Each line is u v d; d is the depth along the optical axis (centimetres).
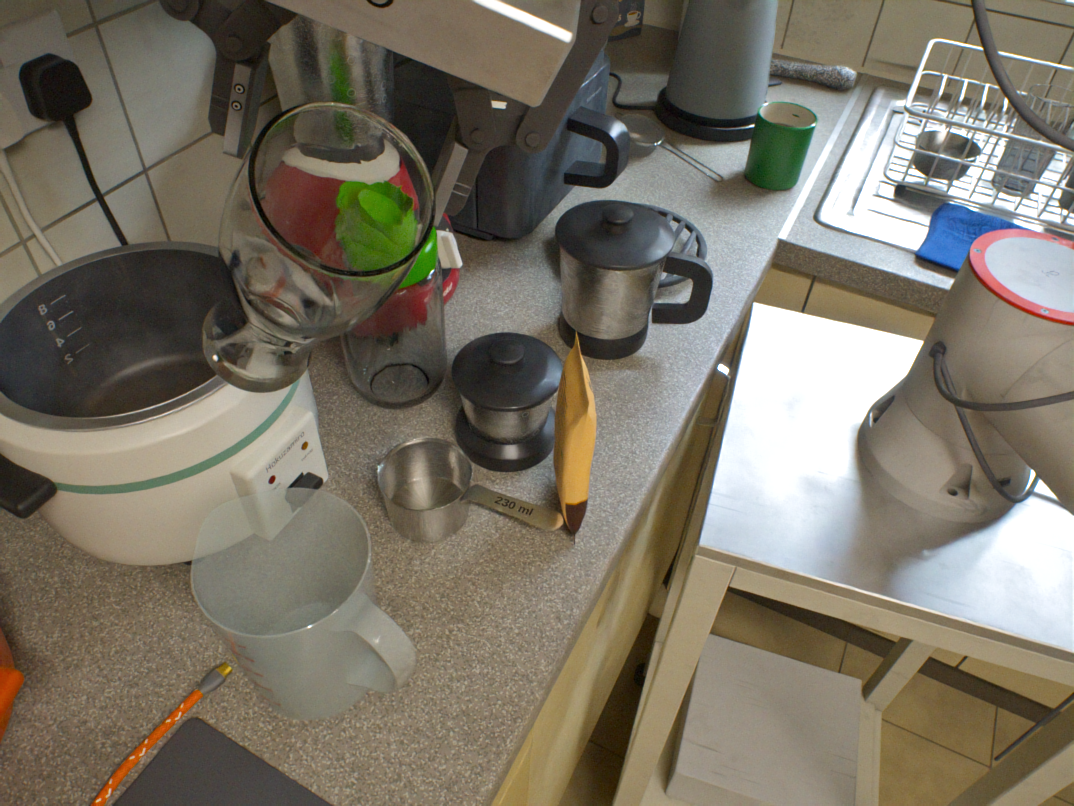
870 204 109.9
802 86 135.8
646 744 95.3
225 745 54.9
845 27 138.3
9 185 67.3
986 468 61.0
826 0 137.0
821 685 121.6
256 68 25.9
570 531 69.0
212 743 54.9
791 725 117.0
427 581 65.0
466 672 59.6
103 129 75.9
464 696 58.3
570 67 25.6
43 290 63.3
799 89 134.9
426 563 66.2
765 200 108.8
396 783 53.8
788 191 110.7
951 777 143.4
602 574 66.3
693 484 138.7
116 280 67.5
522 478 72.9
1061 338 54.4
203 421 54.7
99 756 54.2
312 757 54.8
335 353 83.9
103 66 73.5
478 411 69.1
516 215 93.0
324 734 55.9
